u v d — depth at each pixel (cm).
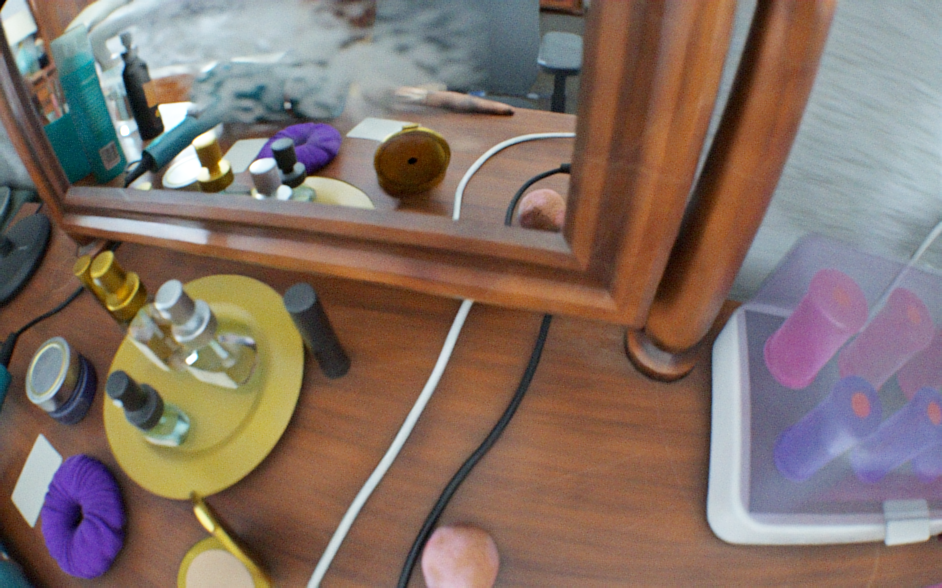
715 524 22.6
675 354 28.3
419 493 26.2
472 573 20.5
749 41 14.0
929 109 21.3
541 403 29.1
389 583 23.1
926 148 23.6
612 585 22.7
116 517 22.6
